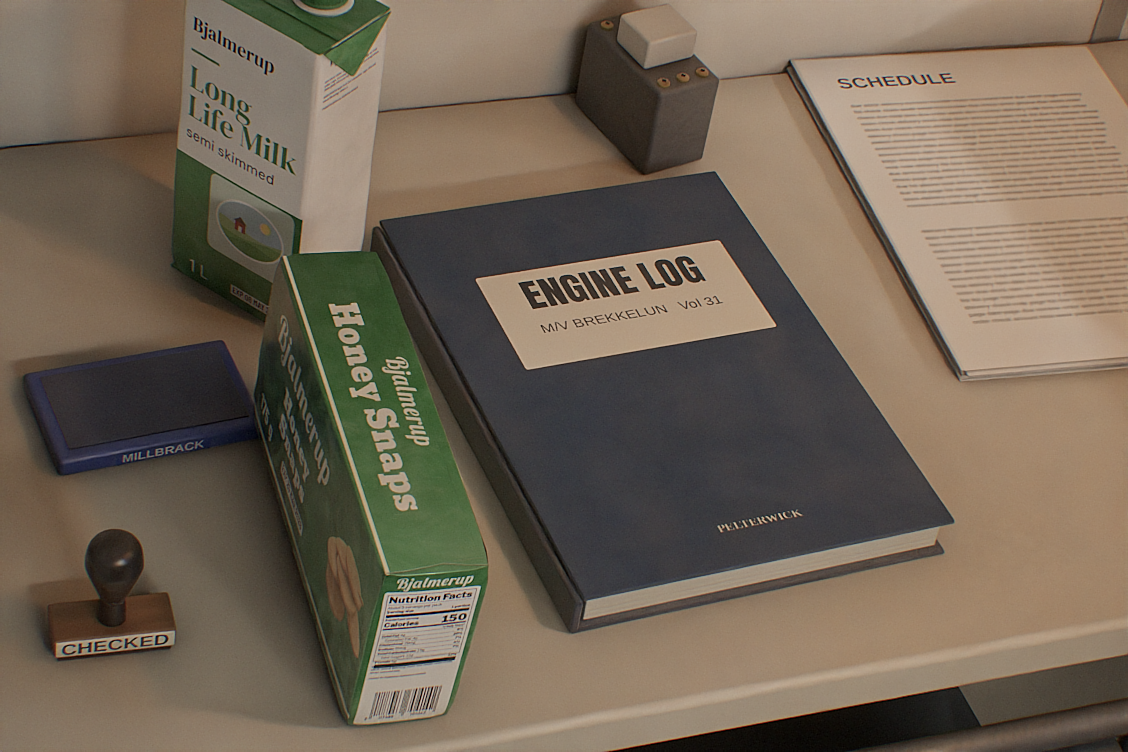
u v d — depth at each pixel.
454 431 1.432
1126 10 1.795
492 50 1.636
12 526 1.335
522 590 1.352
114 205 1.531
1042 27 1.783
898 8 1.727
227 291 1.479
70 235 1.506
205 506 1.364
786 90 1.711
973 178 1.655
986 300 1.567
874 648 1.357
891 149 1.665
